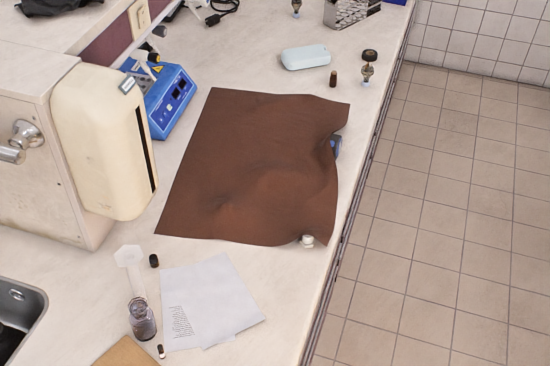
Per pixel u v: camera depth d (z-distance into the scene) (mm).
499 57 3318
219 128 1647
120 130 1048
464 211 2646
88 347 1155
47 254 1318
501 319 2243
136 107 1079
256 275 1287
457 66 3444
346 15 2122
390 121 3104
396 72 2767
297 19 2097
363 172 2067
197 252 1330
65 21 1182
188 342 1166
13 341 1248
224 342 1168
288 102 1726
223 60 1897
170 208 1424
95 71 1065
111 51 1291
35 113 1036
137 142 1117
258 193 1462
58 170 1140
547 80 3320
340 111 1714
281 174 1493
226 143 1601
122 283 1265
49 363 1129
